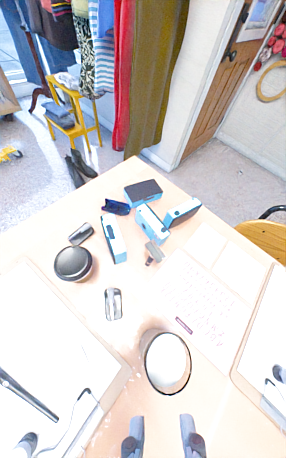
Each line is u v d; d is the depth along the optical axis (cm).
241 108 186.8
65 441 23.9
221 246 46.5
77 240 38.7
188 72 102.8
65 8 79.6
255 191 181.2
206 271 42.0
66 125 131.5
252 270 44.4
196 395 29.6
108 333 31.8
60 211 42.8
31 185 131.8
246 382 31.7
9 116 159.6
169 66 97.2
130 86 82.8
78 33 82.0
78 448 23.9
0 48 249.8
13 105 155.9
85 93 104.9
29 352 27.9
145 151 171.1
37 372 26.9
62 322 30.8
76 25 79.6
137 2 60.0
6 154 142.6
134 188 46.5
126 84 85.9
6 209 118.0
